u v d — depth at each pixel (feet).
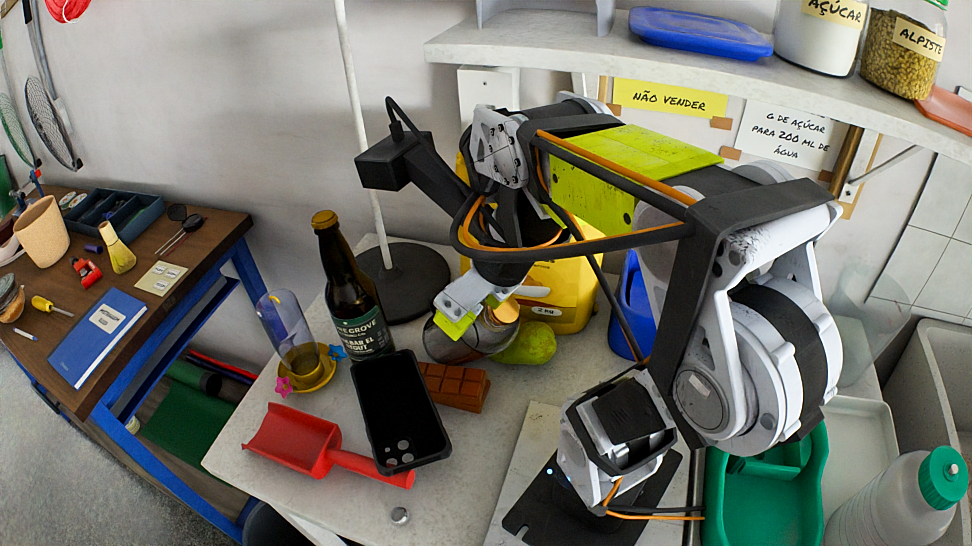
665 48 1.181
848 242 2.006
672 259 0.639
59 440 4.327
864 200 1.839
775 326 0.614
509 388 1.973
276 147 2.650
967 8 1.050
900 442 1.976
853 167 1.693
